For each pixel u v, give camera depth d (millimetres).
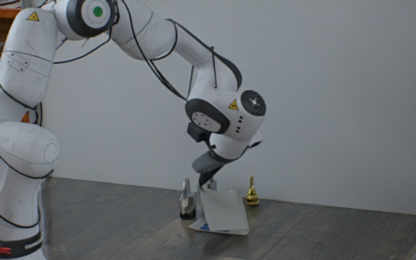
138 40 2714
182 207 3138
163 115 3336
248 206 3221
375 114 3080
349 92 3094
